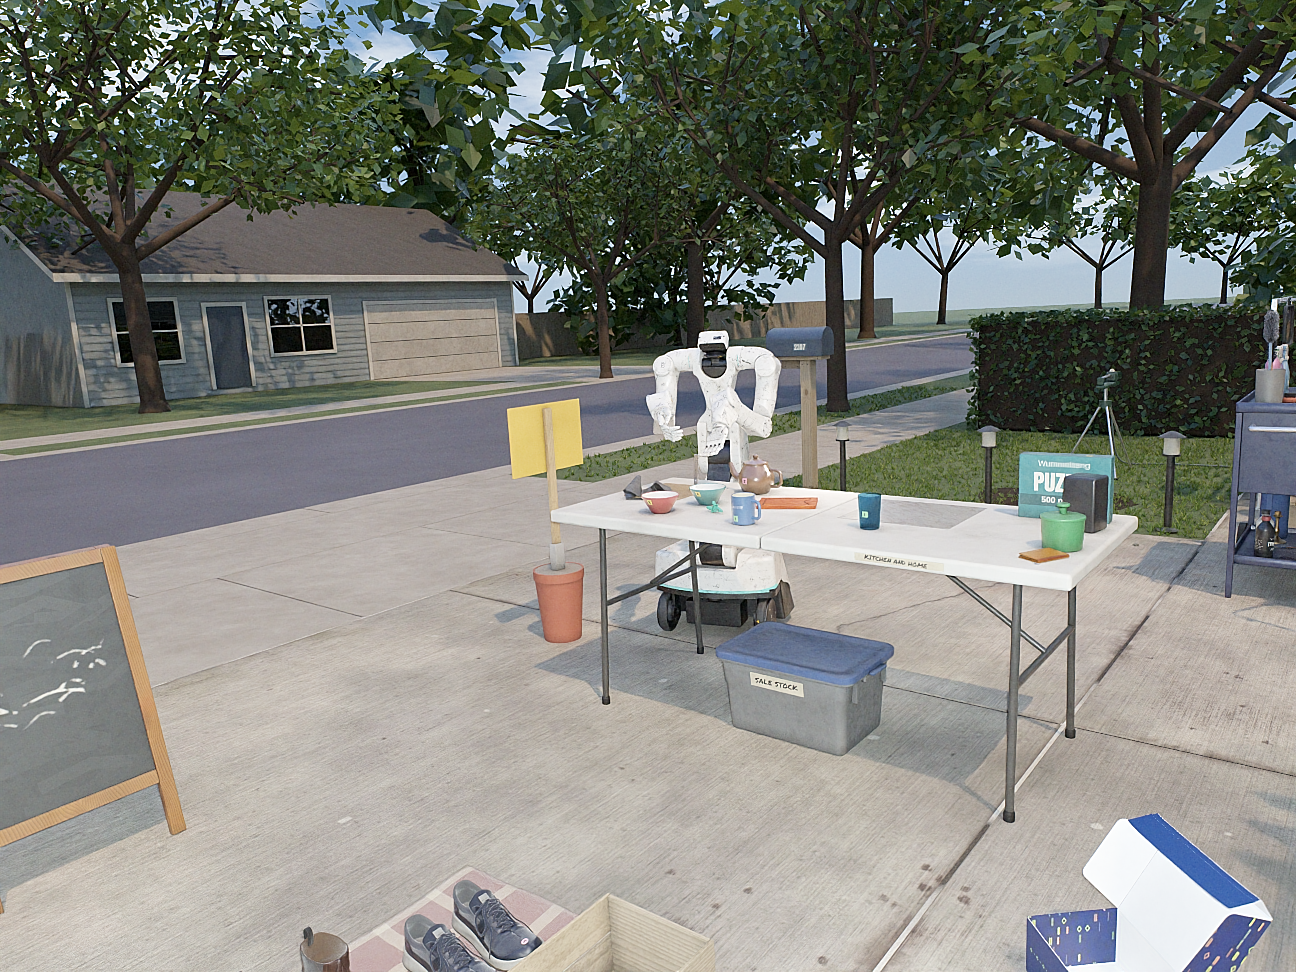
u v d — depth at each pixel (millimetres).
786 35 11142
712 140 11361
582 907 2289
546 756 3090
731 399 3749
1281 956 2011
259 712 3577
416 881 2433
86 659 2621
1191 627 3968
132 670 2699
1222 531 5493
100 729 2621
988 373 10093
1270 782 2708
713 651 3967
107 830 2774
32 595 2546
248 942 2227
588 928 1957
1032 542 2615
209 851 2630
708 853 2489
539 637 4256
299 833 2697
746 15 10997
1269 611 4116
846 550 2667
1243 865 2329
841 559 2683
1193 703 3243
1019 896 2248
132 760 2670
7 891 2494
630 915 1965
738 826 2611
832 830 2568
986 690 3433
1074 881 2296
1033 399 9839
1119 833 1979
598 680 3714
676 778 2898
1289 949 2031
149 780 2690
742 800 2749
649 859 2475
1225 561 4893
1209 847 2409
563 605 4119
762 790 2800
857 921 2186
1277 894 2213
